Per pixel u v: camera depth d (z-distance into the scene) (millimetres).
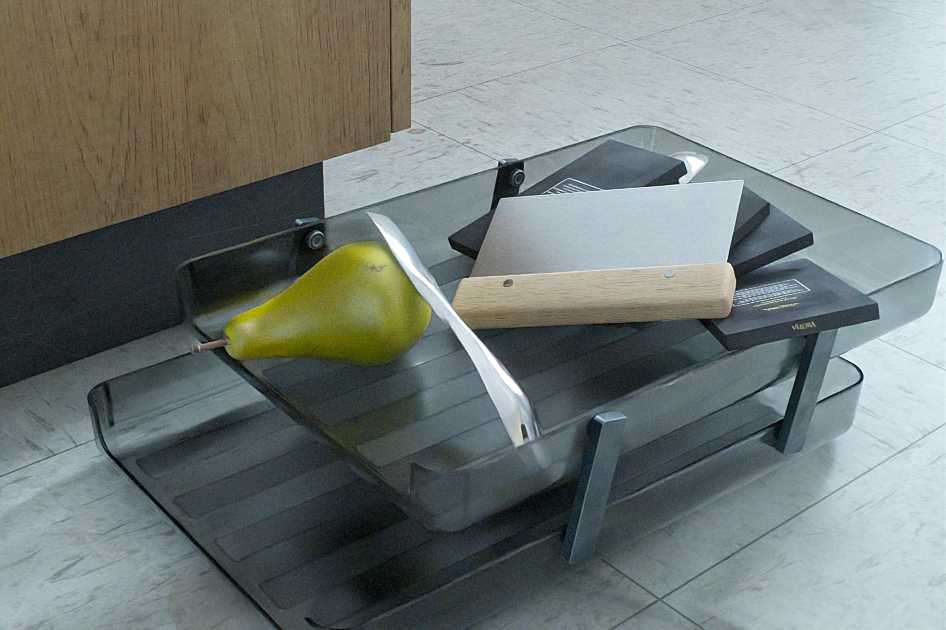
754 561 757
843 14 1575
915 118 1311
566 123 1285
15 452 831
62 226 862
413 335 773
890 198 1158
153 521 778
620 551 763
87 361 919
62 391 888
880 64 1436
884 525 786
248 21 893
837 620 719
